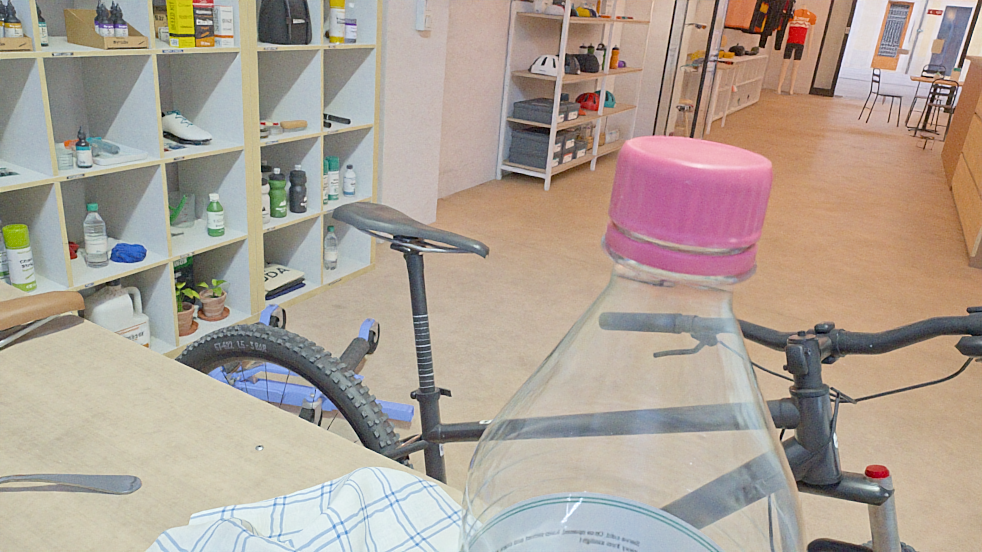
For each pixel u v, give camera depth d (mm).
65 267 2151
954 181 6389
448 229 4256
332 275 3346
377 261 3667
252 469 531
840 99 13879
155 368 651
